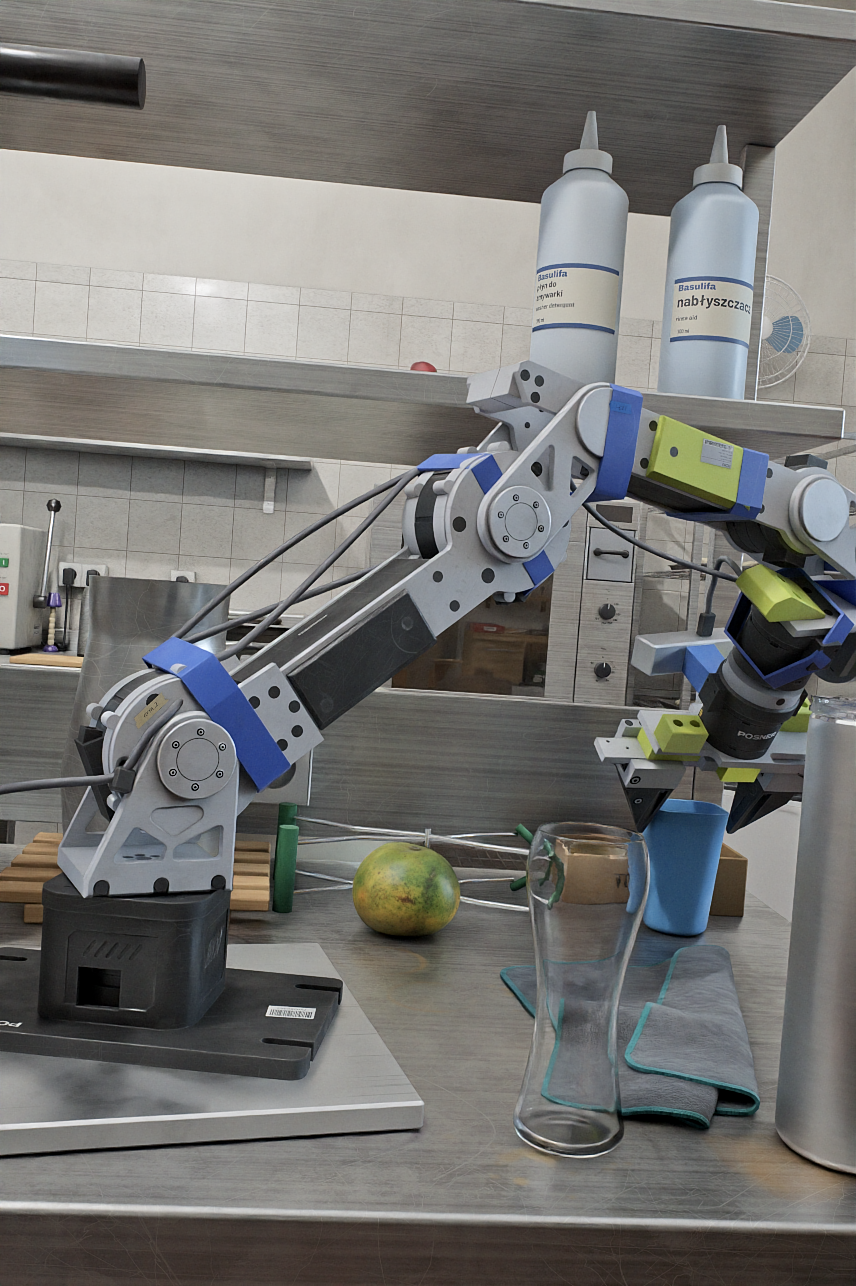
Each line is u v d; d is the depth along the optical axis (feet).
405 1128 1.857
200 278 11.419
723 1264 1.649
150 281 11.382
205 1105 1.793
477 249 11.637
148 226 11.365
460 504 2.250
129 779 1.977
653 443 2.443
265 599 11.617
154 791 1.998
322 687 2.130
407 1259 1.611
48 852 3.213
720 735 2.874
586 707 3.734
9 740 3.590
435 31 3.107
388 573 2.331
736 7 2.978
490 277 11.660
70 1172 1.659
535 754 3.728
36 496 11.388
